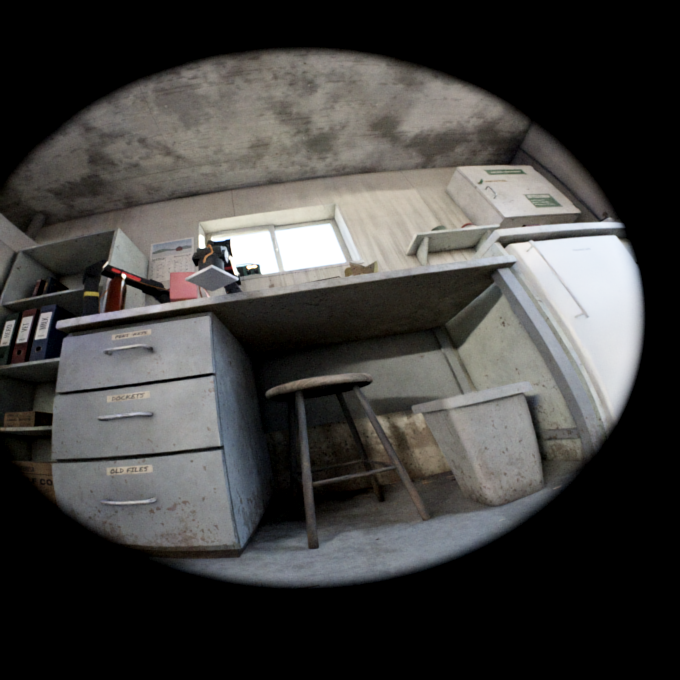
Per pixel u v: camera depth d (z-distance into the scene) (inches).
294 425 34.70
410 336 51.73
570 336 28.96
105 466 22.83
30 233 67.34
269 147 67.75
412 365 48.98
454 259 62.62
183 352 28.13
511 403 26.02
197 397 25.80
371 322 43.49
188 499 21.42
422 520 23.65
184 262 65.71
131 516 20.65
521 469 23.36
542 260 33.71
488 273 32.98
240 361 40.16
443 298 38.53
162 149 63.03
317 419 45.27
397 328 48.62
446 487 33.04
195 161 68.06
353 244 66.63
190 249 67.71
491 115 63.22
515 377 37.57
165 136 59.90
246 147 66.73
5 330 45.09
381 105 59.91
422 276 31.21
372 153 73.54
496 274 32.26
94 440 24.01
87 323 29.54
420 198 73.56
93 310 40.33
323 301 33.51
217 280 27.78
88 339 29.37
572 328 28.86
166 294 49.20
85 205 73.80
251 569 17.88
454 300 39.93
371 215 70.78
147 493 21.68
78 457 23.22
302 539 23.89
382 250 64.78
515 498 22.19
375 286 31.83
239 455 27.93
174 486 21.97
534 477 22.96
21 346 43.02
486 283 35.80
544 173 69.87
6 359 42.12
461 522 20.91
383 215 70.62
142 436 24.15
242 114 58.16
